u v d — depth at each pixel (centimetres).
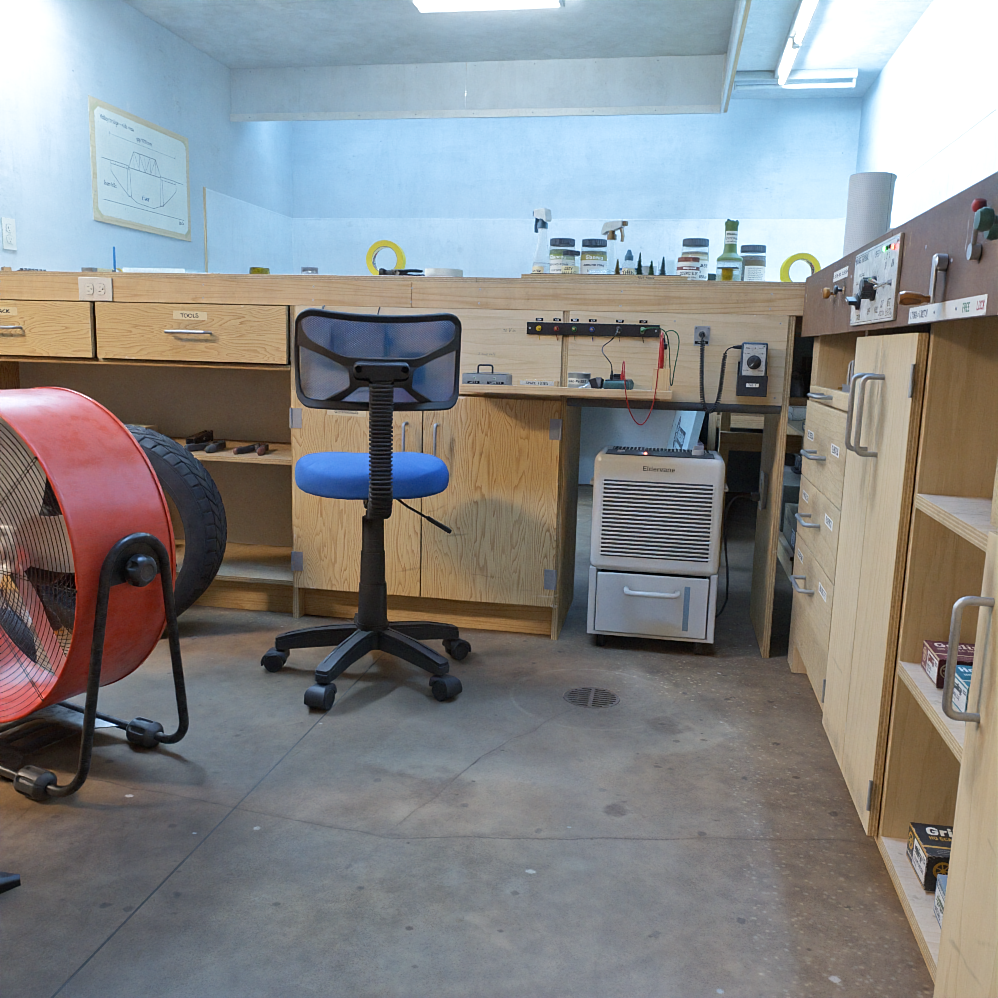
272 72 490.5
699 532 254.0
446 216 568.3
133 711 212.2
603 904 143.4
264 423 327.1
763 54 446.8
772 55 448.0
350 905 141.4
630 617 261.6
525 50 450.8
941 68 355.4
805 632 231.0
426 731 205.7
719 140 532.3
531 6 373.7
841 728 171.2
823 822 170.5
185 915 137.8
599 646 267.9
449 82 474.4
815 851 160.5
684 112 454.6
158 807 169.2
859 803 153.0
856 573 165.9
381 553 233.6
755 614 287.0
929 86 371.7
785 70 443.8
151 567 169.9
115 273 279.2
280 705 218.1
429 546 272.9
